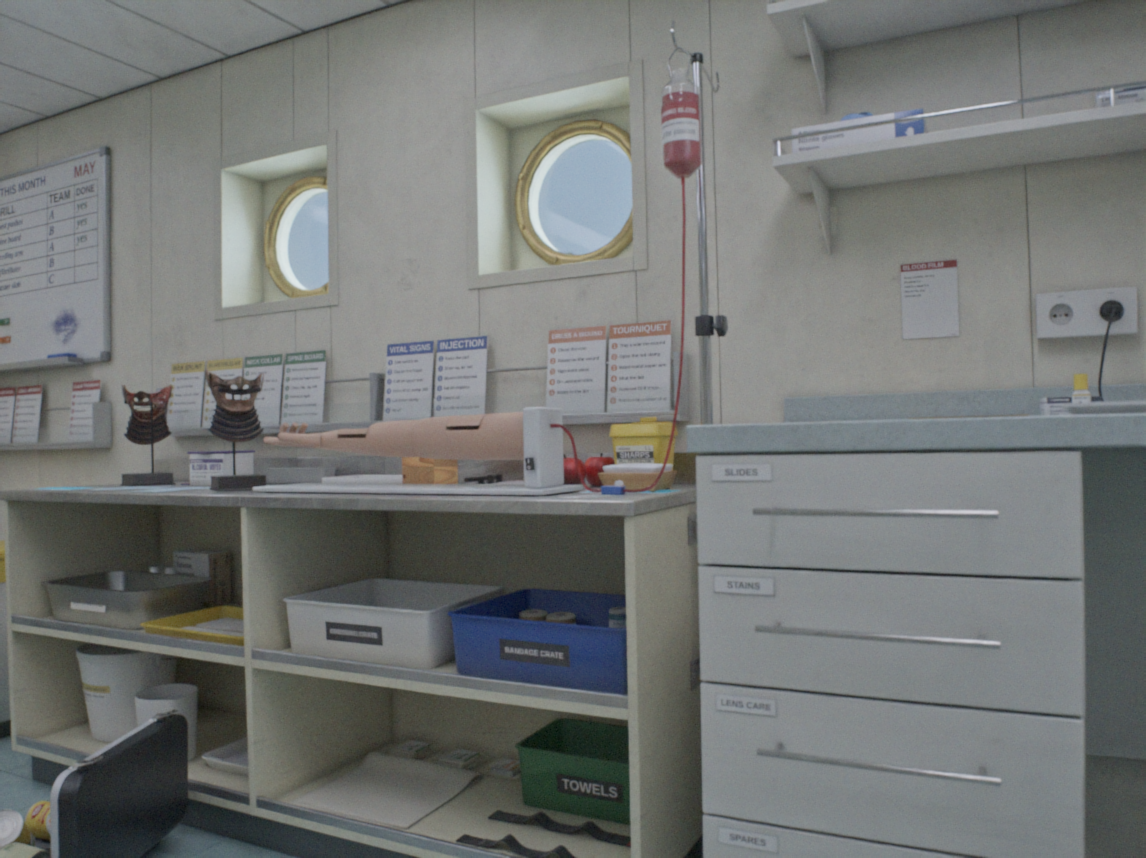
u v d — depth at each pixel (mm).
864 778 1166
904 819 1143
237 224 2625
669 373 1907
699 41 1912
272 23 2364
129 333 2766
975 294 1665
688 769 1665
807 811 1200
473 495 1684
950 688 1118
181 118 2658
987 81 1652
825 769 1189
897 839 1146
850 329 1771
